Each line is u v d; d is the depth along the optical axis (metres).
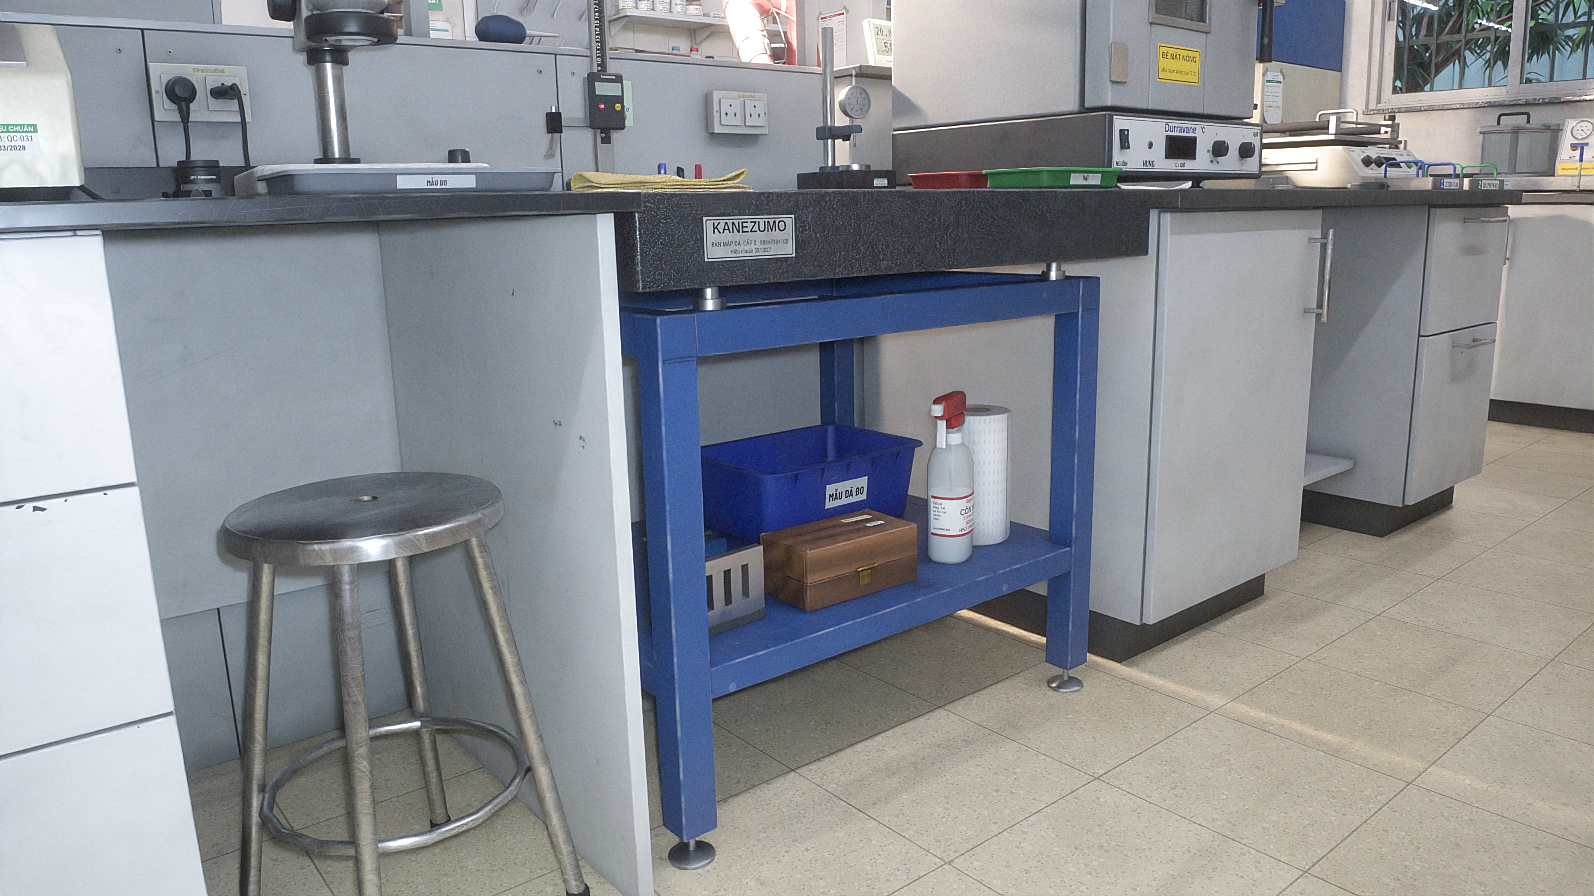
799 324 1.280
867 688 1.784
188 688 1.523
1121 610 1.822
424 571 1.627
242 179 1.138
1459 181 2.360
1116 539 1.809
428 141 1.628
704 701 1.269
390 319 1.579
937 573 1.588
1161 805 1.408
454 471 1.463
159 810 0.861
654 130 1.871
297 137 1.510
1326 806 1.390
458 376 1.401
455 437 1.442
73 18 1.318
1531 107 4.092
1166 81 1.792
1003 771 1.508
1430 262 2.321
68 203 0.739
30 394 0.765
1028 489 1.944
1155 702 1.704
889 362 2.179
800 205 1.188
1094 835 1.345
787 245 1.184
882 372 2.199
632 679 1.163
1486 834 1.310
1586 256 3.434
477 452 1.388
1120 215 1.559
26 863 0.804
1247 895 1.214
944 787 1.470
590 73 1.458
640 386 1.200
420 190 0.935
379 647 1.695
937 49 1.962
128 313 1.379
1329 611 2.059
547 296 1.165
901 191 1.280
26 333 0.758
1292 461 2.021
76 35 1.324
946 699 1.737
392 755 1.588
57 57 0.832
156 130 1.398
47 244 0.759
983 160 1.918
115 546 0.815
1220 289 1.769
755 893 1.248
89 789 0.826
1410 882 1.224
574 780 1.304
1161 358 1.695
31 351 0.762
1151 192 1.650
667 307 1.821
